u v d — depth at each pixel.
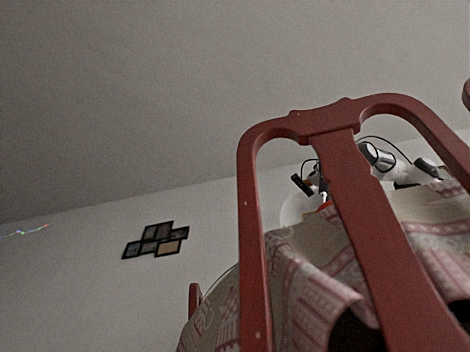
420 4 1.660
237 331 0.476
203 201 2.210
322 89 1.966
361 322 0.705
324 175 0.504
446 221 0.423
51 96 2.007
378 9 1.676
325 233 0.468
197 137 2.187
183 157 2.291
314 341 0.308
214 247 1.781
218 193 2.247
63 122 2.125
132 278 1.746
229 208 2.057
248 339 0.324
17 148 2.256
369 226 0.407
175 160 2.309
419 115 0.540
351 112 0.602
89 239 2.185
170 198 2.364
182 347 0.678
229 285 0.580
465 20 1.715
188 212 2.144
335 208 0.454
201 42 1.803
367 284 0.348
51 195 2.534
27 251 2.264
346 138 0.559
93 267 1.913
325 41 1.790
